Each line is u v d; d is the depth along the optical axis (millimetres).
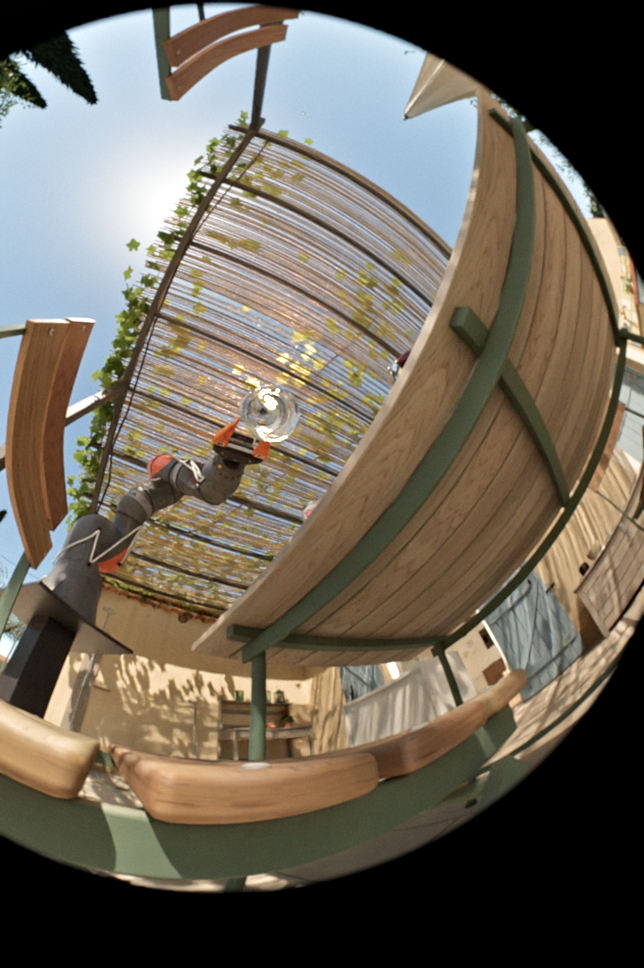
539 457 275
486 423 259
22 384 232
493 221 135
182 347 1950
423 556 363
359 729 826
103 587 3363
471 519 331
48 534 397
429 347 229
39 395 277
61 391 360
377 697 887
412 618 464
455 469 291
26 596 464
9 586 294
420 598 424
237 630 427
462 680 604
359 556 296
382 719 747
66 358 327
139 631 3056
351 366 1970
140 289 1588
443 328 217
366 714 867
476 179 110
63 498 474
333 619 437
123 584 3189
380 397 2179
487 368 188
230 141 1080
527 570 364
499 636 1074
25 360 218
